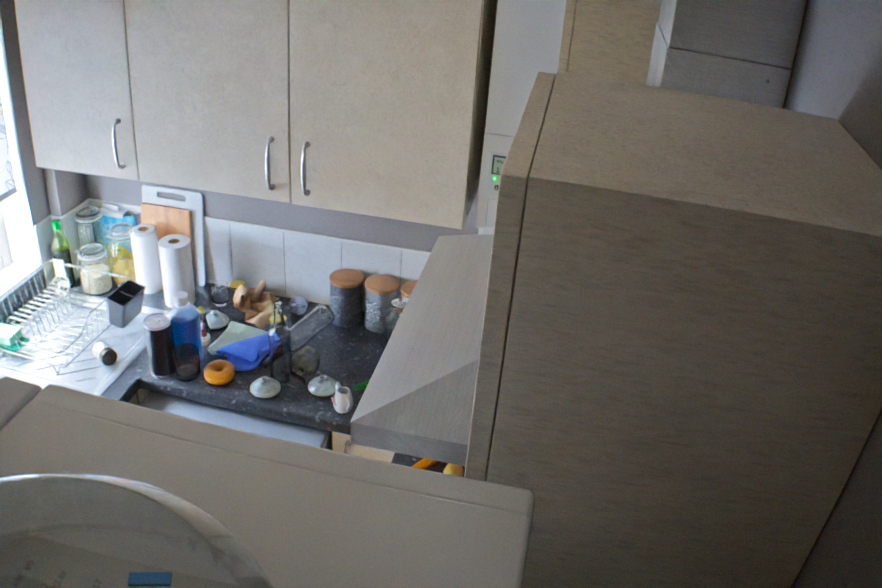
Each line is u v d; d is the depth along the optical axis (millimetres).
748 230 470
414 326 1211
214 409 2203
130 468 385
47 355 2256
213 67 1973
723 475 567
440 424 1014
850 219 471
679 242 484
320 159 2043
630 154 538
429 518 376
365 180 2046
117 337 2379
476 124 2012
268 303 2542
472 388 1029
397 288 2462
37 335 2343
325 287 2617
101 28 1979
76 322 2429
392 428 1016
